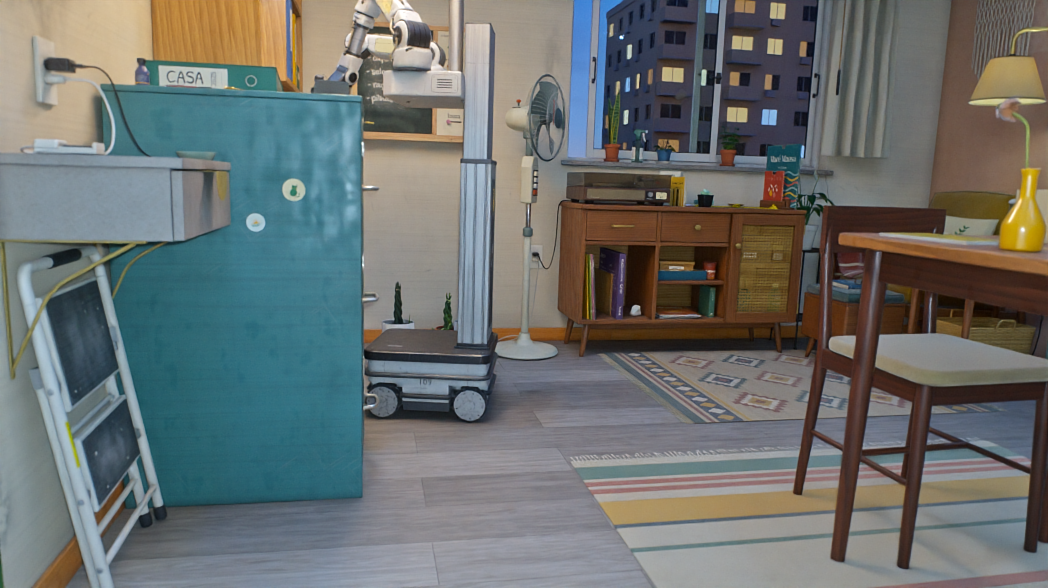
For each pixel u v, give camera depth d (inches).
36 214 48.56
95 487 55.22
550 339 154.50
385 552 65.16
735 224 140.23
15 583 50.51
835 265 157.24
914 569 64.50
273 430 73.16
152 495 68.62
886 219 77.76
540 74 145.45
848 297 131.52
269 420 72.92
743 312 143.99
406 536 68.22
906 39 159.45
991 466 89.71
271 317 71.31
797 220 142.61
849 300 131.68
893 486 82.77
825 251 75.09
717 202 157.17
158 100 66.20
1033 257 43.61
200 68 71.36
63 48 58.67
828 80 159.79
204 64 71.38
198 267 69.24
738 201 158.07
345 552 64.92
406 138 139.66
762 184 158.50
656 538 69.00
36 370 51.54
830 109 153.54
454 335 110.34
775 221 141.74
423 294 148.20
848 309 131.54
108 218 49.46
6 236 48.42
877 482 83.80
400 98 96.89
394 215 144.50
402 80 92.93
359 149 70.31
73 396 54.22
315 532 68.38
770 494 79.70
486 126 97.73
